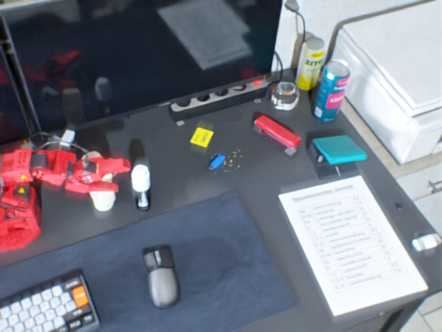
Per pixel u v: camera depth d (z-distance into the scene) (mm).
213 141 1338
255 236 1170
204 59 1146
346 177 1287
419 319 1857
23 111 1053
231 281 1102
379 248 1170
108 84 1088
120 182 1247
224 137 1348
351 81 1450
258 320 1054
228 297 1080
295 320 1060
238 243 1158
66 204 1203
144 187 1128
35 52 963
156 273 1066
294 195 1246
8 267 1100
